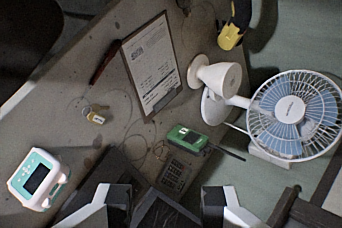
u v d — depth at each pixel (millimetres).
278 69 1163
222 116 1130
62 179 585
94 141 754
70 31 1456
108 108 751
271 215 951
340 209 962
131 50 746
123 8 697
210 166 1190
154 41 793
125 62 745
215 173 1166
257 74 1255
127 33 727
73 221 124
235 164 1162
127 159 834
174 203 921
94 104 715
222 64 895
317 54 1007
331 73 1030
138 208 922
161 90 872
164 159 993
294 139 868
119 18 698
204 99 1032
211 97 1037
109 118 767
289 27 994
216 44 1011
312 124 942
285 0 931
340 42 925
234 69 894
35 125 626
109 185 148
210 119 1087
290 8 941
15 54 849
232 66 881
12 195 636
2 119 574
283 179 1072
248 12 837
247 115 996
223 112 1115
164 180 1000
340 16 865
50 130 655
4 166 605
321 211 969
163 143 963
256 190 1079
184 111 993
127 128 825
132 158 877
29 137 625
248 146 1137
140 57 775
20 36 844
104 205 134
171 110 942
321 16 899
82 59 660
